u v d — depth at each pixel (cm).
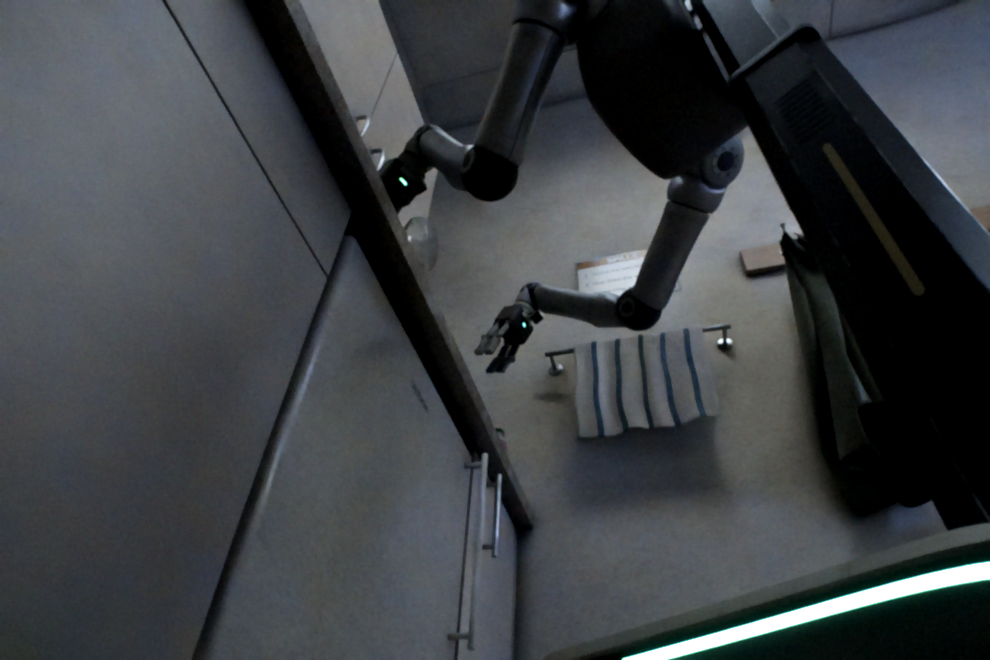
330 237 78.0
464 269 226.8
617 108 99.3
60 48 43.0
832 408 134.9
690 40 92.1
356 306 81.6
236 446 54.4
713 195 121.6
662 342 166.7
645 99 98.1
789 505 135.9
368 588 72.9
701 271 193.4
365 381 80.6
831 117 59.3
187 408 49.3
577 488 152.5
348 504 71.5
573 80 291.5
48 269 39.1
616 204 229.5
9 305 36.4
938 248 44.2
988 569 19.8
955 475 36.2
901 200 48.6
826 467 139.6
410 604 83.4
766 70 71.2
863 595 21.7
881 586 20.9
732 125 100.6
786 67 68.7
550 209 238.7
